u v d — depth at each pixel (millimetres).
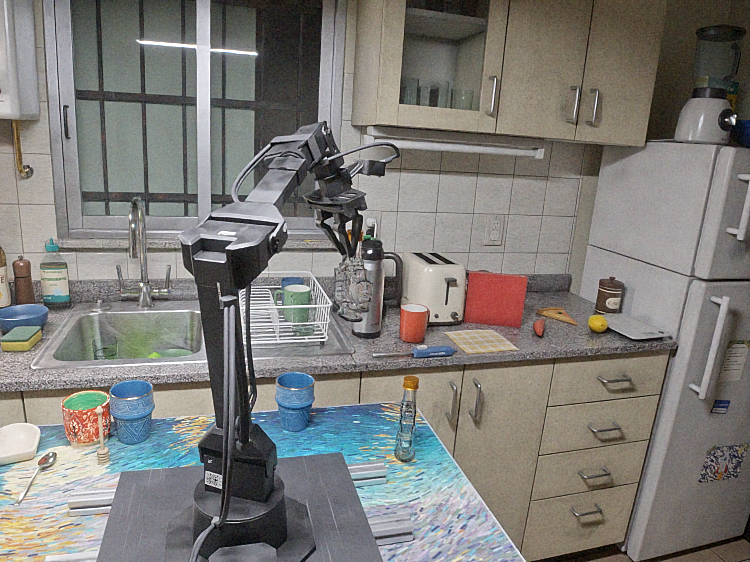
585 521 1802
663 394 1759
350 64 1741
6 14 1263
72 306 1627
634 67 1685
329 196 885
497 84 1569
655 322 1782
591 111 1683
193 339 1674
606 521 1834
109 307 1619
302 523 769
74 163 1600
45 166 1563
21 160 1483
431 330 1633
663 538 1876
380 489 929
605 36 1626
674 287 1703
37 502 827
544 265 2163
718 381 1728
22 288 1487
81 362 1247
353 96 1747
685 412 1723
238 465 692
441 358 1429
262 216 643
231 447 520
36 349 1303
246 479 695
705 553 1983
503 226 2061
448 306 1659
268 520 688
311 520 789
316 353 1394
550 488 1708
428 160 1902
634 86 1703
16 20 1298
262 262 592
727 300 1558
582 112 1674
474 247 2049
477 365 1493
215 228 618
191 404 1285
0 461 897
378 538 795
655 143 1766
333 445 1054
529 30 1552
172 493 825
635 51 1670
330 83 1783
